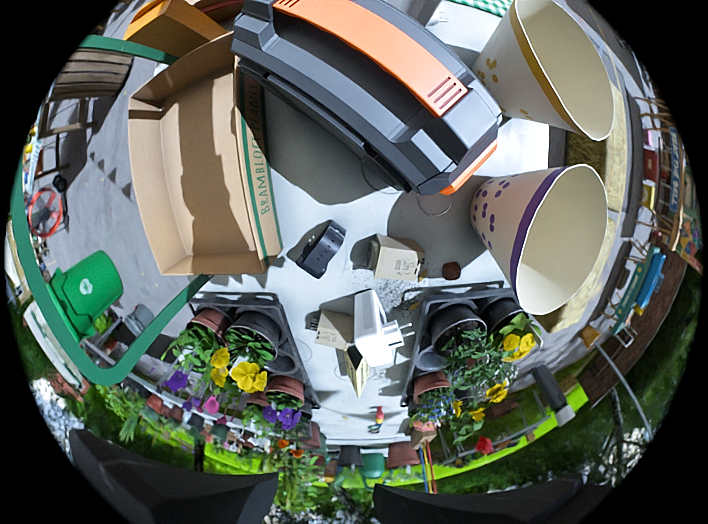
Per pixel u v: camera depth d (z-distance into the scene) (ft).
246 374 0.703
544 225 0.708
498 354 0.698
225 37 0.333
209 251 0.966
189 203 0.838
